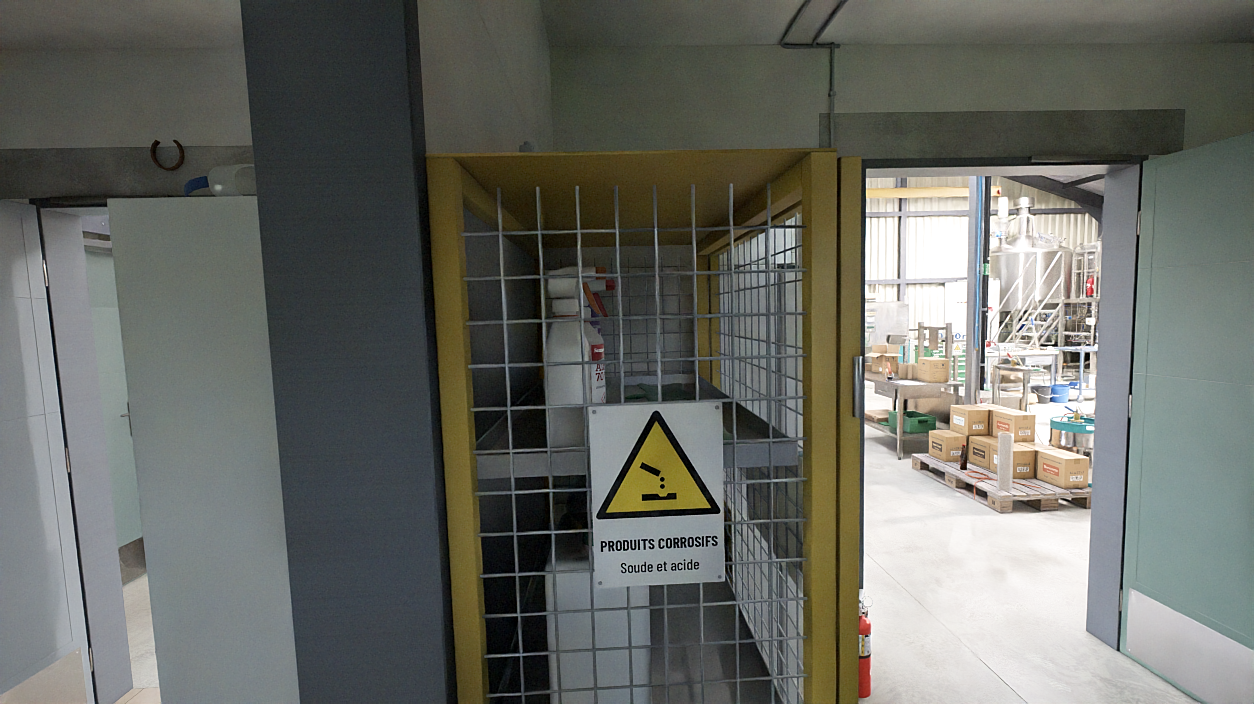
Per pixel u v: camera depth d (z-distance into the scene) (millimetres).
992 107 2222
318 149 539
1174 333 2158
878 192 9436
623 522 599
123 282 920
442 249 573
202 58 2053
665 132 2163
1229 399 1979
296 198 542
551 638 682
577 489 615
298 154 539
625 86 2141
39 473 2033
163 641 973
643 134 2159
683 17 1934
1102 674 2299
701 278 1359
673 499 600
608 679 687
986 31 2097
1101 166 2286
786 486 850
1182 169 2108
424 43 606
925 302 13818
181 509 956
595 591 677
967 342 5373
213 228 920
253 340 939
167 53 2045
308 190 542
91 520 2223
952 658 2431
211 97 2066
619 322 602
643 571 605
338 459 565
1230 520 1989
